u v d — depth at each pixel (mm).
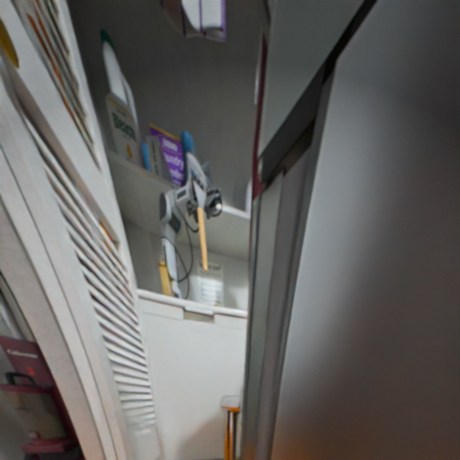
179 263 1398
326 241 169
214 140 1292
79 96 583
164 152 1181
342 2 156
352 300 163
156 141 1066
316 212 172
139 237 1322
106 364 498
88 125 594
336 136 160
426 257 137
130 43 1171
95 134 603
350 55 154
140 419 697
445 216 132
